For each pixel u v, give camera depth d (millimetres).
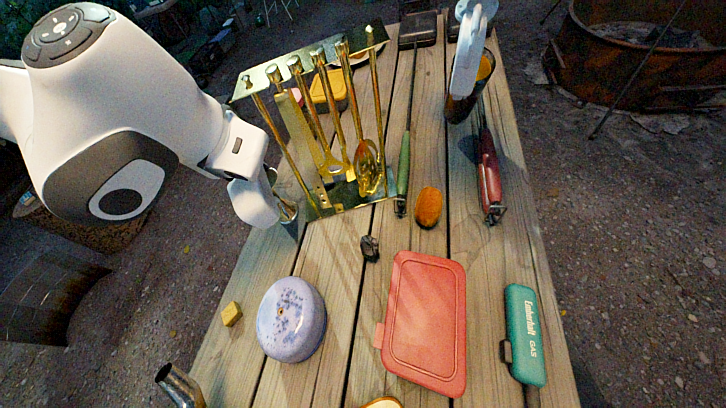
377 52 817
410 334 308
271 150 1926
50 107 173
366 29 283
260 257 500
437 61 697
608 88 1260
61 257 1447
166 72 212
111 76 178
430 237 425
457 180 471
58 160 186
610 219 1027
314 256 467
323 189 426
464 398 303
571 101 1398
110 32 174
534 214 398
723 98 1164
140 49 192
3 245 2273
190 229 1695
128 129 204
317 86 699
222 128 283
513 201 419
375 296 397
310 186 569
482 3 330
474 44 289
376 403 312
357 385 339
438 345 294
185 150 258
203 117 258
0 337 1211
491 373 308
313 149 418
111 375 1265
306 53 312
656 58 1082
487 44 676
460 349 287
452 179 475
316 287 432
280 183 602
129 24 191
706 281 842
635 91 1196
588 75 1306
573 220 1061
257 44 3289
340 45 269
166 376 287
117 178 206
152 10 2479
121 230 1722
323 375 357
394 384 329
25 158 196
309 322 332
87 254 1858
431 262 349
